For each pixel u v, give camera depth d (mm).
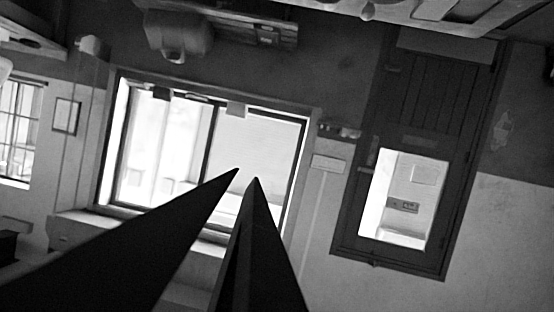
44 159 2069
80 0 1960
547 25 1528
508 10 459
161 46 1695
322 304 1962
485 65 1764
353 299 1940
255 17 1480
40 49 1986
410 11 522
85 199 2062
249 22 1541
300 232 1940
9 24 1563
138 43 1946
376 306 1930
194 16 1573
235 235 77
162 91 1991
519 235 1815
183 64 1929
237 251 73
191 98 1998
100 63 1980
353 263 1923
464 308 1879
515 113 1766
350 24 1815
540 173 1778
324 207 1913
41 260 2129
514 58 1745
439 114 1818
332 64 1843
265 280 53
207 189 67
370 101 1825
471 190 1809
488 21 499
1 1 1541
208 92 1927
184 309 2004
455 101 1807
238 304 50
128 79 2005
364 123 1838
